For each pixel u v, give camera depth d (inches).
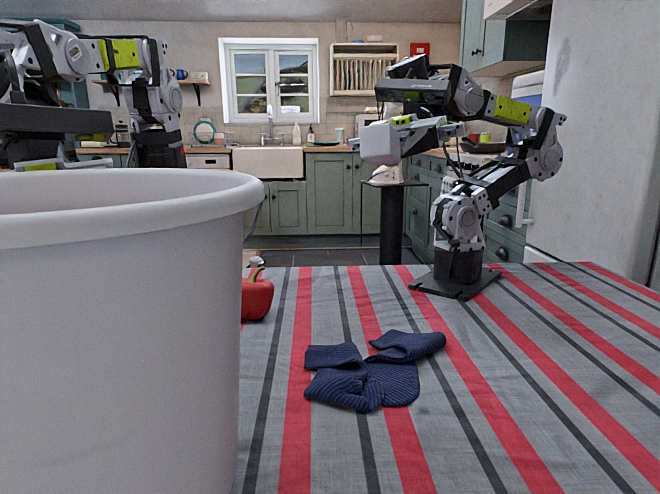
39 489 10.04
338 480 16.27
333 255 151.05
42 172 17.04
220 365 12.79
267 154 146.93
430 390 21.87
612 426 19.17
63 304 8.96
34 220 7.84
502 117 33.71
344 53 162.32
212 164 147.47
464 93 31.83
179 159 31.78
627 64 43.81
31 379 9.17
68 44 20.90
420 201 135.61
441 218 35.08
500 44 101.98
